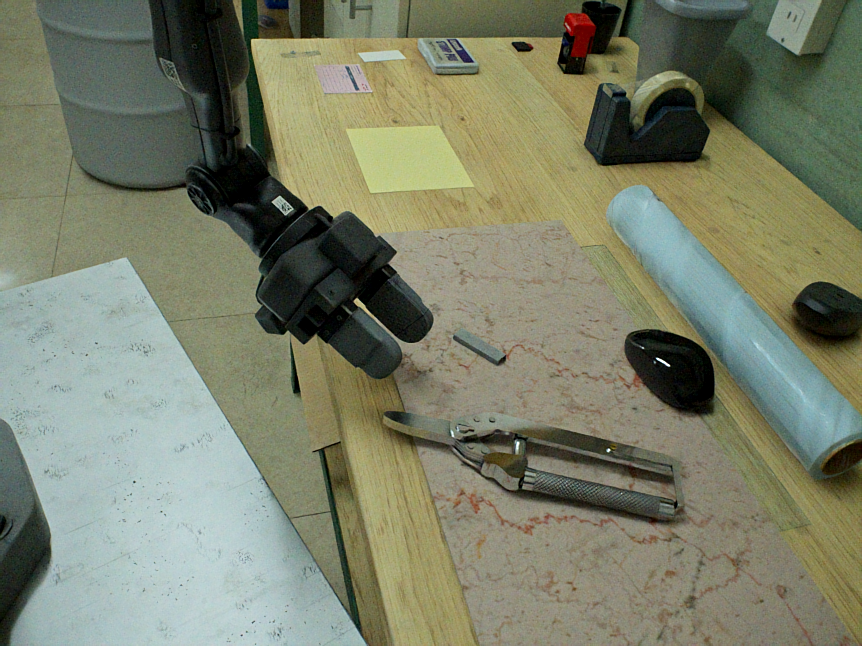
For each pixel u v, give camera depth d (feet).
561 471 1.878
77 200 6.872
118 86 6.314
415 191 2.853
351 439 1.906
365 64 3.731
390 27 4.281
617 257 2.642
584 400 2.075
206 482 1.979
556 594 1.619
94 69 6.226
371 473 1.831
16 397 2.136
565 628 1.562
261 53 3.716
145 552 1.809
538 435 1.886
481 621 1.556
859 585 1.717
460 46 3.891
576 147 3.258
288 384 5.369
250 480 1.997
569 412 2.035
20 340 2.309
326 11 6.360
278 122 3.175
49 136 7.702
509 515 1.763
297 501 4.627
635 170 3.148
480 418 1.907
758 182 3.172
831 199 3.155
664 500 1.769
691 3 3.549
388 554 1.666
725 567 1.709
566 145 3.263
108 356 2.293
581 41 3.757
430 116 3.354
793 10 3.069
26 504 1.710
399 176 2.923
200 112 1.619
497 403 2.035
